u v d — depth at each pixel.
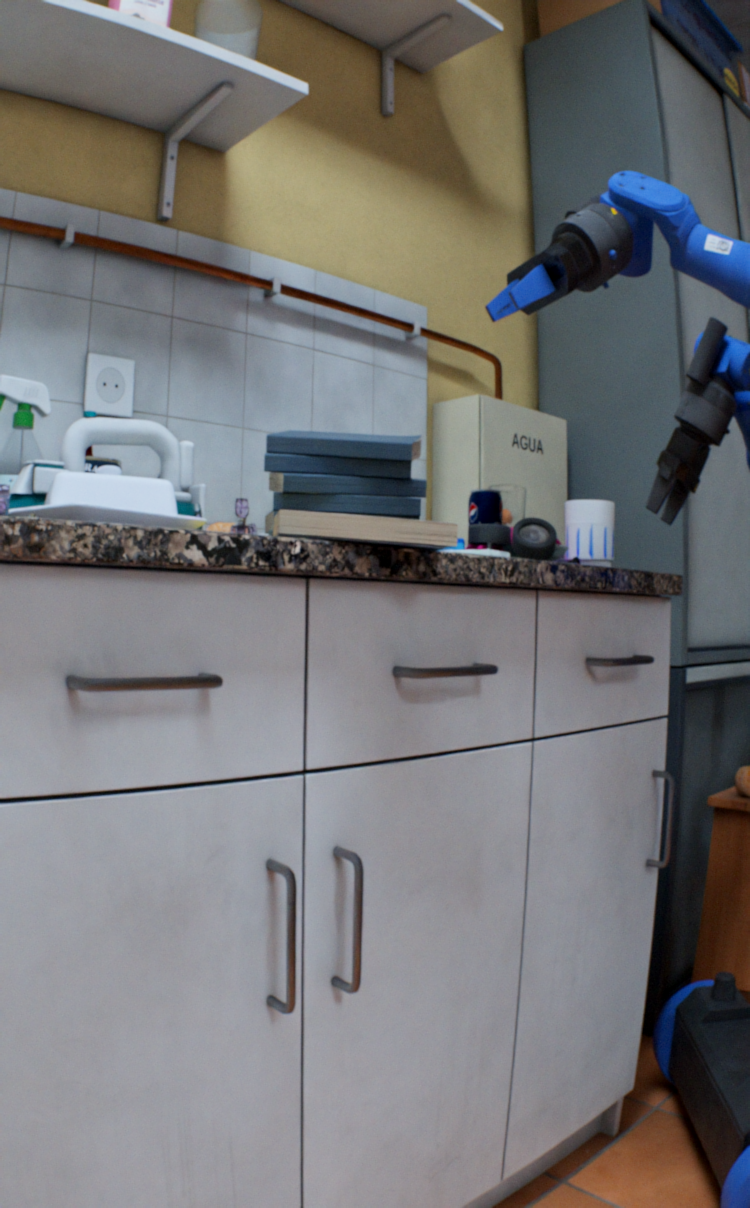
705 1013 1.314
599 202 1.069
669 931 1.734
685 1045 1.322
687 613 1.692
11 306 1.191
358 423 1.635
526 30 2.040
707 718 1.813
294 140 1.542
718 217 1.919
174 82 1.198
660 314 1.716
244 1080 0.790
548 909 1.106
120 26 1.037
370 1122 0.901
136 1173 0.707
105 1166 0.686
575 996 1.160
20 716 0.655
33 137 1.205
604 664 1.127
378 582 0.902
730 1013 1.302
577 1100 1.183
